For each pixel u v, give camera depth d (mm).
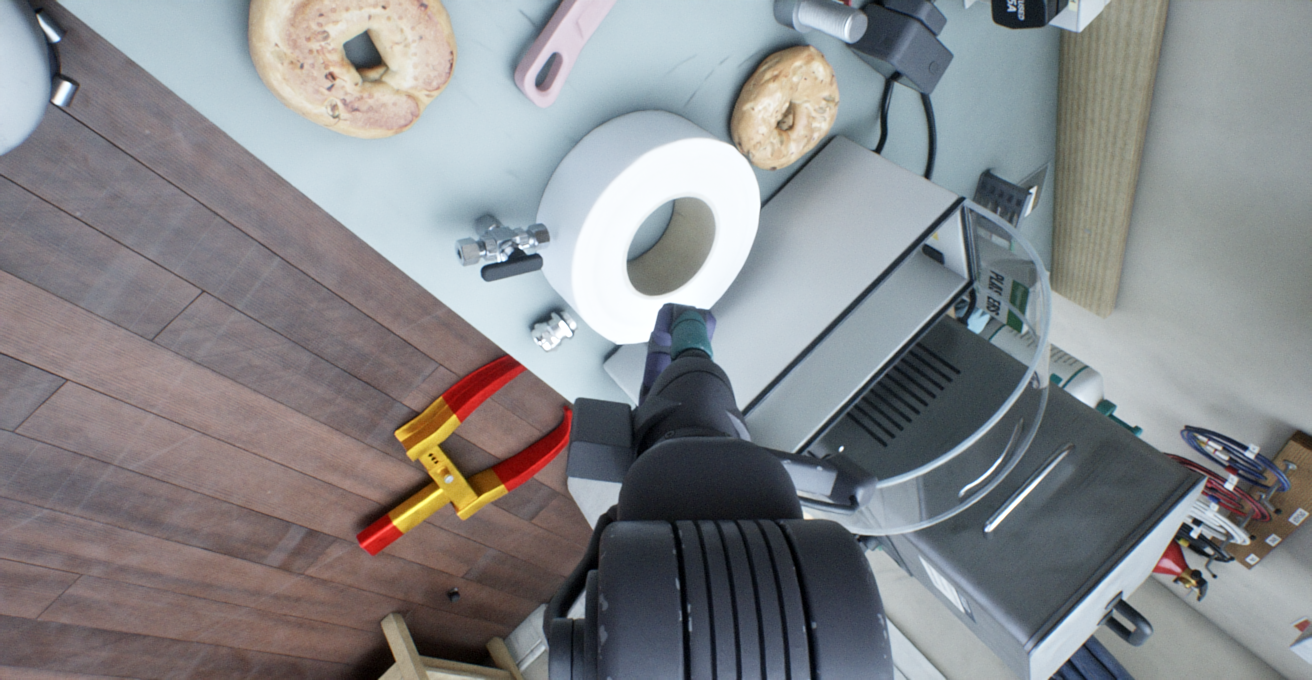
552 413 1984
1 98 773
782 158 547
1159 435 1235
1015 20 534
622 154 439
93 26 296
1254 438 1024
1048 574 521
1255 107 639
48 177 1047
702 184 473
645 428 240
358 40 356
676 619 144
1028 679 673
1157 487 518
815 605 147
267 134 356
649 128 454
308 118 343
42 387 1200
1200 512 1190
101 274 1157
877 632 145
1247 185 708
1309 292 749
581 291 464
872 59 540
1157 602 1810
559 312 526
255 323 1351
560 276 471
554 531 2315
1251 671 1676
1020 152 808
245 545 1630
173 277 1222
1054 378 957
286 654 1912
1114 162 794
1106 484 533
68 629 1488
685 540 160
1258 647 1629
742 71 509
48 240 1090
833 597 149
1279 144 648
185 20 312
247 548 1638
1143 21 635
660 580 149
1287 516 1074
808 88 517
